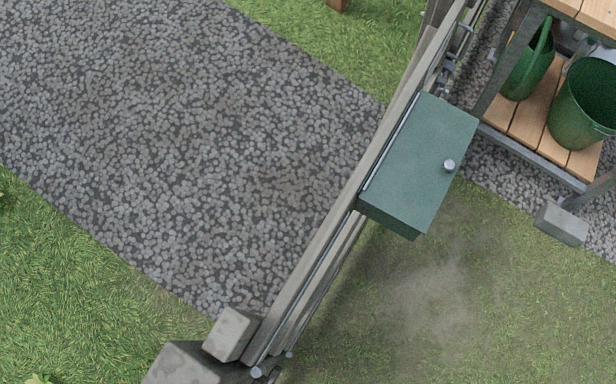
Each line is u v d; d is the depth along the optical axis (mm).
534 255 1429
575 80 1260
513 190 1512
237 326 526
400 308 1392
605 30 743
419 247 1458
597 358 1289
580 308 1353
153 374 483
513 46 970
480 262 1431
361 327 1376
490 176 1534
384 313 1389
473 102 1641
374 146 690
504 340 1336
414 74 735
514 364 1305
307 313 1185
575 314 1348
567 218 1367
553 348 1313
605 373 1270
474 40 1750
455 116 723
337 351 1353
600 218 1461
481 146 1575
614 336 1310
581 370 1279
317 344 1363
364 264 1446
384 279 1426
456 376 1306
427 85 1073
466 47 946
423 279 1420
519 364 1304
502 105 1390
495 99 1399
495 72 1096
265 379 904
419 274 1426
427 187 682
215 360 558
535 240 1447
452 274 1421
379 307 1396
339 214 654
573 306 1358
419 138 711
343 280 1430
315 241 641
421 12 1668
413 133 714
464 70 1694
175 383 480
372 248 1463
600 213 1467
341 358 1345
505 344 1331
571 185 1314
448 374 1310
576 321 1339
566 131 1241
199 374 483
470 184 1527
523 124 1364
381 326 1375
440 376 1309
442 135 712
